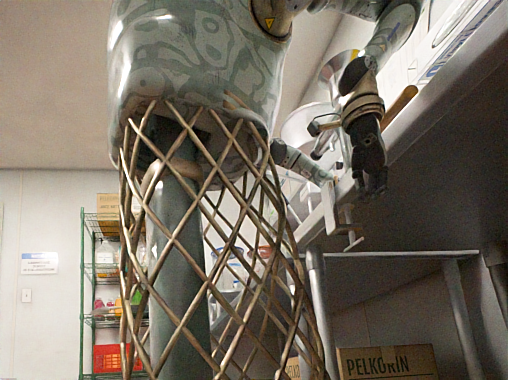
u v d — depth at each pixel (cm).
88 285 284.0
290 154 95.8
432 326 135.7
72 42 196.0
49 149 278.6
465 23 118.9
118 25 56.8
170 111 51.2
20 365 264.3
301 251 100.3
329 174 96.6
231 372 281.5
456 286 115.7
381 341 167.3
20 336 269.0
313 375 58.3
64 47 198.5
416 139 54.8
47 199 296.6
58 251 287.5
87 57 204.0
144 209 48.0
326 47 208.3
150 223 56.5
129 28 51.8
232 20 55.6
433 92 48.7
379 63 56.1
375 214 79.7
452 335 126.7
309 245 96.1
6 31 192.9
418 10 60.5
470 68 45.0
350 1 60.5
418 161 60.3
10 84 219.8
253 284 137.9
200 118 54.5
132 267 50.3
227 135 53.6
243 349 286.9
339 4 60.5
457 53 46.5
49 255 285.3
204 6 54.0
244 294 71.9
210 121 55.2
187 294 50.0
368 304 176.5
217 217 311.5
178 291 49.6
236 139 59.4
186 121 54.7
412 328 146.5
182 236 51.8
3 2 182.8
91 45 197.6
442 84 47.6
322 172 96.6
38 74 213.5
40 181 299.5
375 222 84.0
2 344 266.2
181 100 51.5
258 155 65.4
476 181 68.9
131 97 51.3
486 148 59.3
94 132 263.3
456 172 64.9
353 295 163.2
